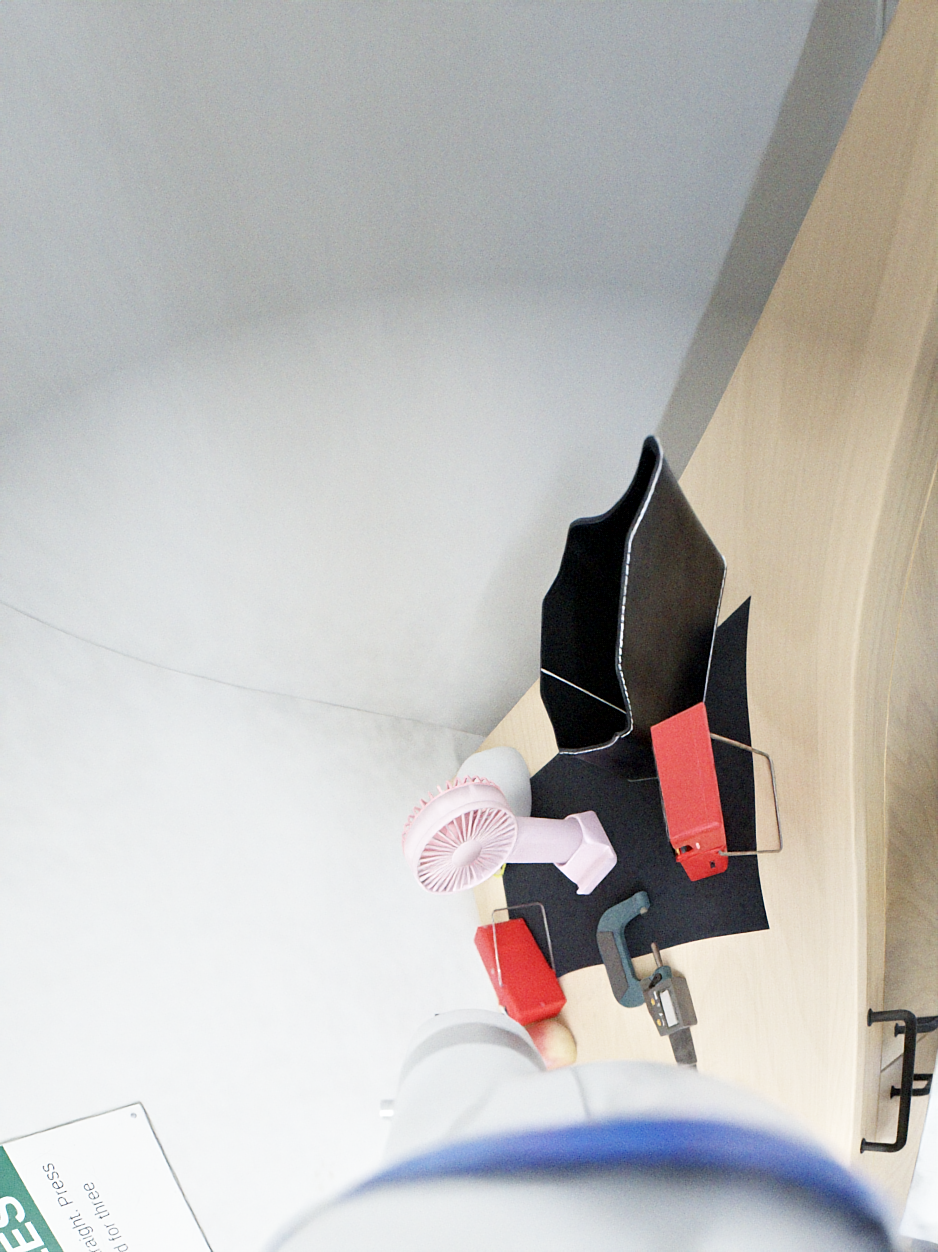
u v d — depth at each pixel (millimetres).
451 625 365
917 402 200
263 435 247
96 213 210
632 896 409
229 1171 470
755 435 224
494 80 207
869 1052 384
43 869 322
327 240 216
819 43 227
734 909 343
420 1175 63
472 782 293
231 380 234
